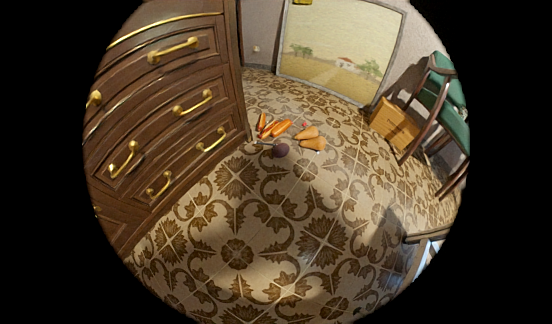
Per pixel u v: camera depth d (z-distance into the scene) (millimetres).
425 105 293
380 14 259
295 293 145
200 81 201
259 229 288
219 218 297
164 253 159
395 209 283
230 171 415
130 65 59
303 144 484
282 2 605
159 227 217
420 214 219
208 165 388
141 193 153
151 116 143
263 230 287
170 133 196
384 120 537
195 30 121
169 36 89
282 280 179
